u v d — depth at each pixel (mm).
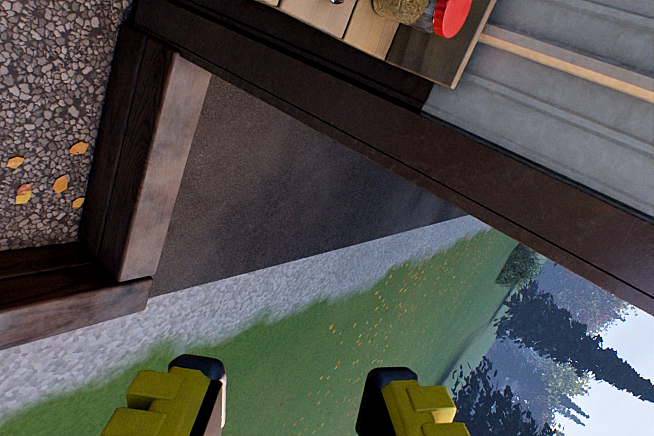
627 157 620
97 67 1228
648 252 596
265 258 2465
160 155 1215
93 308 1303
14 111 1120
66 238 1424
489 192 710
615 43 616
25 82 1107
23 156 1193
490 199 710
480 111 730
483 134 725
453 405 100
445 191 751
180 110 1191
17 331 1138
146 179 1220
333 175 2588
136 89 1194
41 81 1134
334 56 877
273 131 1968
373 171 2982
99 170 1335
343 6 620
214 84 1582
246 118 1796
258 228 2263
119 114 1250
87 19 1145
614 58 619
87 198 1389
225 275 2245
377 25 705
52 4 1066
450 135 738
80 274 1318
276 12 949
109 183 1309
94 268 1369
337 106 858
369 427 102
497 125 717
